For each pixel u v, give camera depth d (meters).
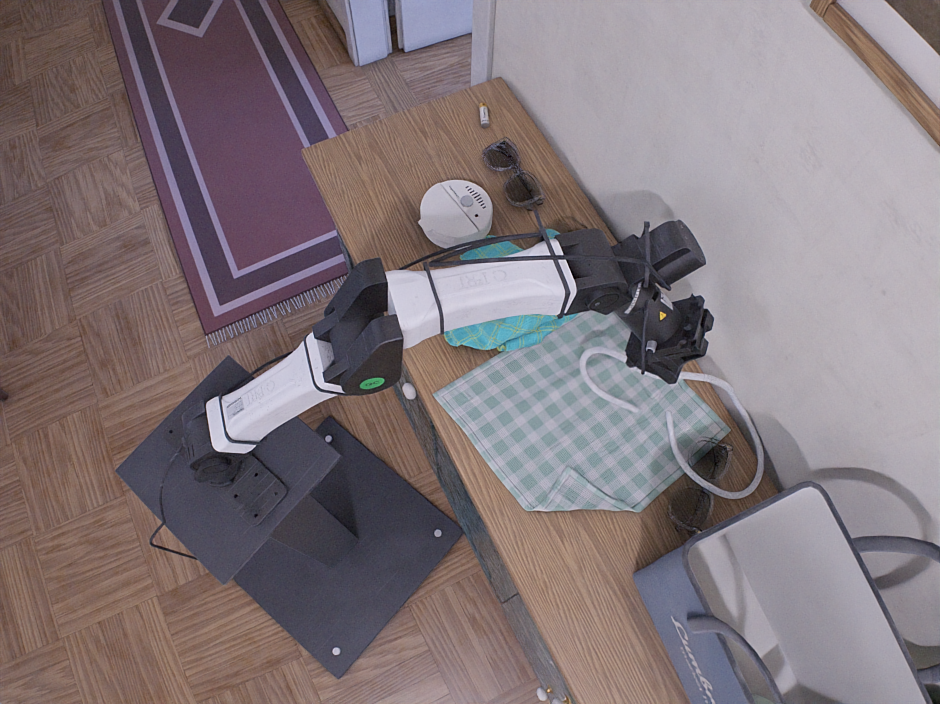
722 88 0.719
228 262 2.041
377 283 0.632
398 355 0.644
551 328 1.000
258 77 2.340
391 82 2.338
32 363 1.907
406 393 1.111
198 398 0.954
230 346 1.939
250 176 2.167
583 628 0.864
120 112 2.285
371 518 1.747
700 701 0.767
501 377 0.997
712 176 0.810
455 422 0.970
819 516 0.694
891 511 0.738
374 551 1.715
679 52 0.758
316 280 2.021
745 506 0.929
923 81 0.475
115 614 1.642
